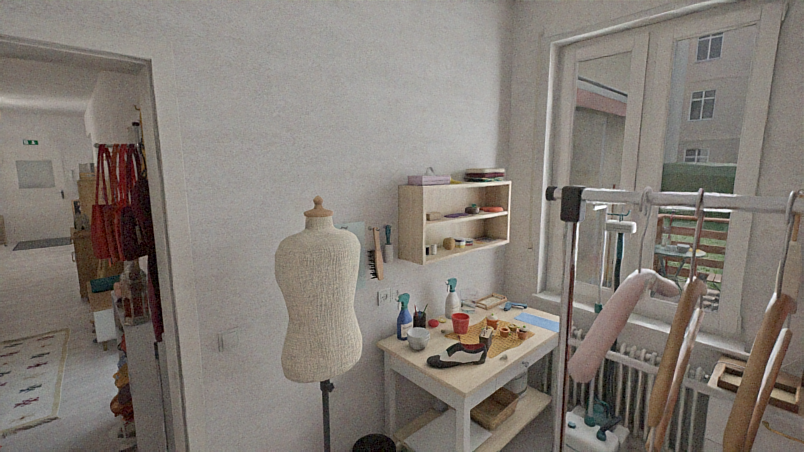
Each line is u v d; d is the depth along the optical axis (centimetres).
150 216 166.8
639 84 217.2
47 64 439.8
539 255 263.5
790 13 172.9
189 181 133.5
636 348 216.0
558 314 257.2
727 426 30.5
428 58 207.5
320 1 160.2
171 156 127.7
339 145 174.2
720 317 200.7
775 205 39.5
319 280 133.0
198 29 130.5
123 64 123.3
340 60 169.8
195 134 133.2
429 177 195.6
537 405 230.5
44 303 473.1
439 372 171.7
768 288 177.8
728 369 173.4
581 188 54.0
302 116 160.1
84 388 292.0
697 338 200.7
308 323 136.6
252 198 149.3
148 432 207.1
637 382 213.8
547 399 236.3
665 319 221.4
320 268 132.1
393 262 206.0
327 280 134.7
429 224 194.2
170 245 130.4
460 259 247.4
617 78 379.0
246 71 142.7
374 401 207.5
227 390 150.9
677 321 40.7
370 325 199.4
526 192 265.7
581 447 199.2
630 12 206.8
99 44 112.3
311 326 136.9
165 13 123.6
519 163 267.5
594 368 38.3
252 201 149.4
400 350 192.0
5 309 454.8
